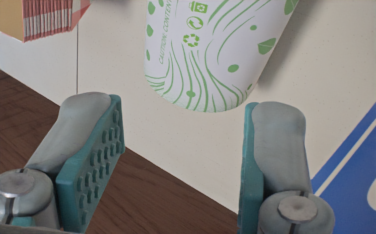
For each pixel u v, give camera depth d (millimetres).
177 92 257
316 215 94
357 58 246
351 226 160
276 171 106
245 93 263
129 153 626
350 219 163
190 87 252
